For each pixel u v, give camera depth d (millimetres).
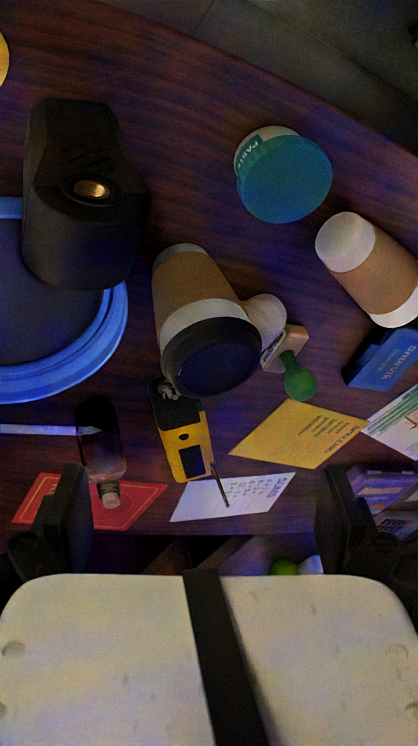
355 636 113
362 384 588
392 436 740
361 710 92
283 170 342
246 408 599
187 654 107
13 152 322
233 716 86
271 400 600
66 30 272
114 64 297
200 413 507
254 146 345
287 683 99
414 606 151
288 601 125
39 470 589
